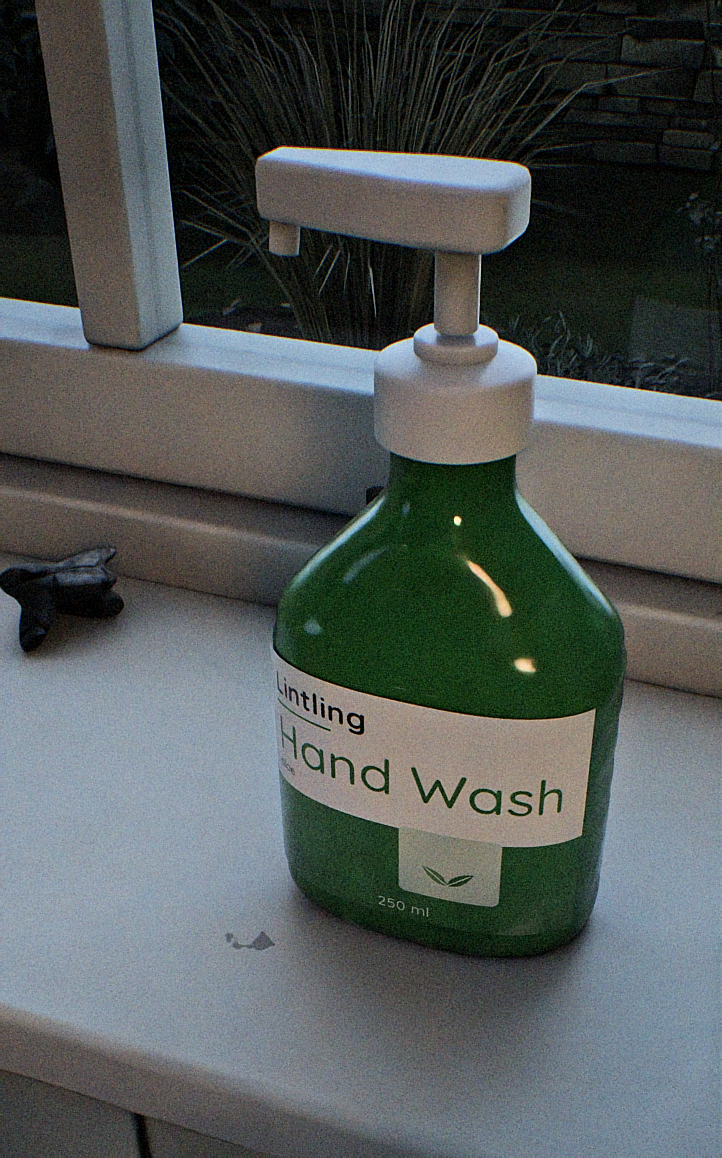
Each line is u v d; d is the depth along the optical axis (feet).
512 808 0.975
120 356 1.468
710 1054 1.012
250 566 1.502
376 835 1.027
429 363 0.842
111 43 1.289
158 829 1.211
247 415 1.450
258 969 1.078
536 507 1.393
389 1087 0.986
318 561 0.958
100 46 1.282
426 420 0.841
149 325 1.469
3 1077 1.234
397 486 0.897
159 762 1.288
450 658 0.915
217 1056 1.008
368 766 0.989
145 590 1.539
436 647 0.916
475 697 0.923
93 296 1.445
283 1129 0.995
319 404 1.411
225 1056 1.008
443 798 0.981
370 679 0.943
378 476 1.438
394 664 0.930
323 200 0.805
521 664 0.909
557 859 1.012
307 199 0.810
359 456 1.432
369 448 1.422
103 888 1.150
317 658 0.958
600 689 0.937
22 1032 1.044
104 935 1.107
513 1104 0.975
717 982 1.069
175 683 1.392
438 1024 1.034
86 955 1.089
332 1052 1.012
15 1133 1.288
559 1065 1.003
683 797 1.251
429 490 0.880
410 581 0.908
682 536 1.354
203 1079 0.998
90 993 1.057
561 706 0.925
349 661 0.943
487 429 0.845
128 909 1.131
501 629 0.906
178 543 1.518
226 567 1.514
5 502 1.573
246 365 1.444
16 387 1.536
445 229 0.780
